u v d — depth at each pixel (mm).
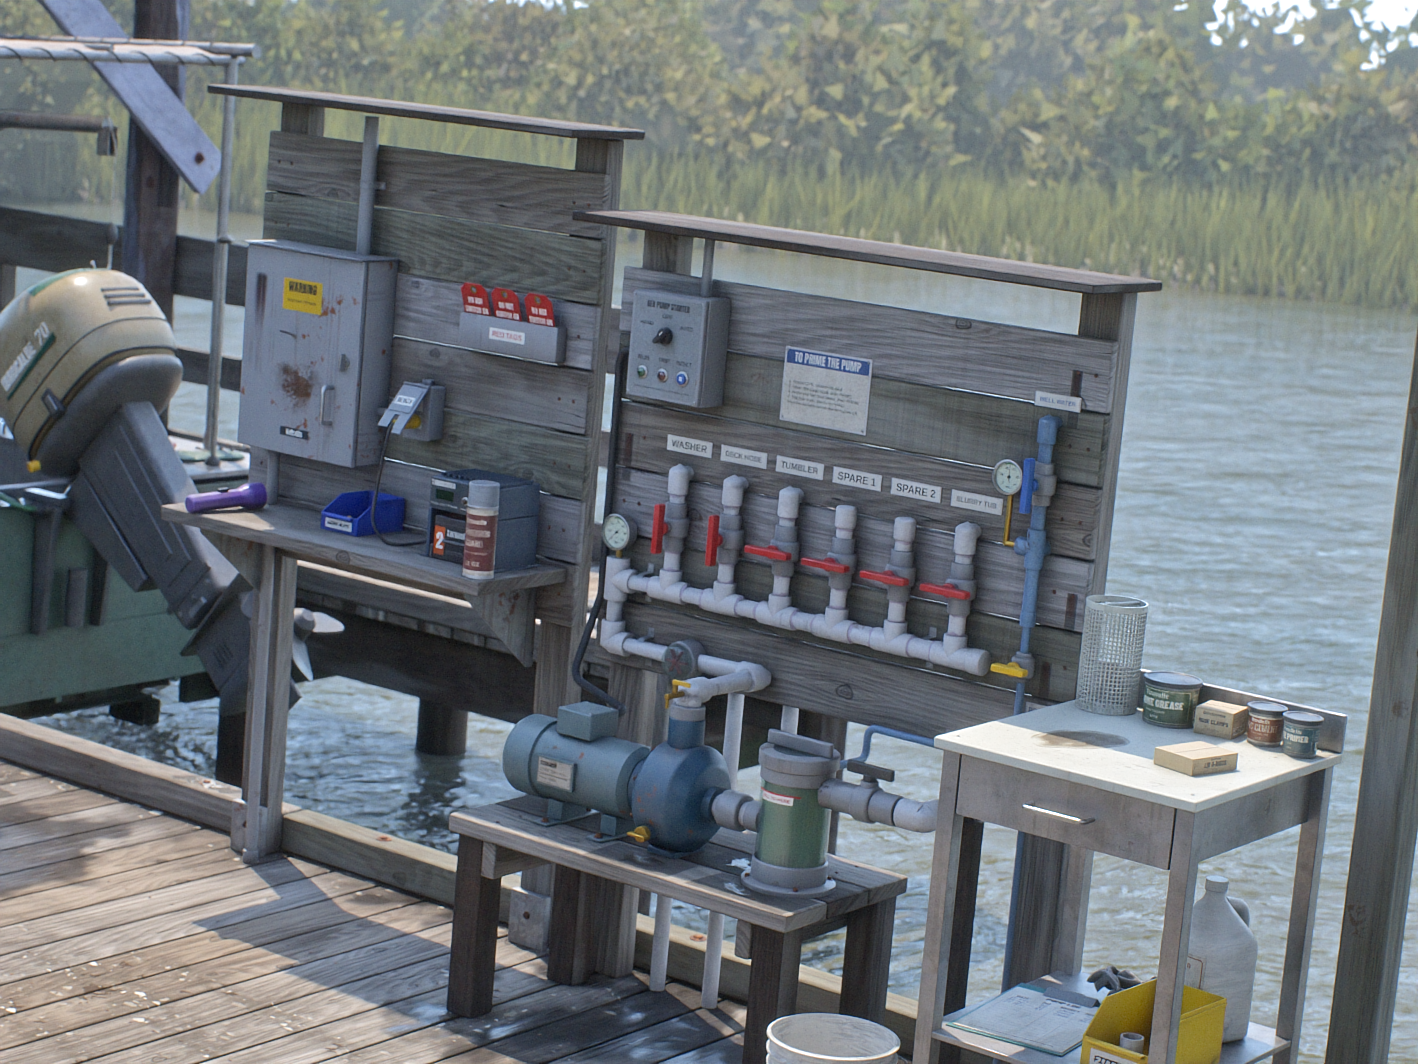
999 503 5768
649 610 6312
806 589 6063
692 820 5892
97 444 9102
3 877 6828
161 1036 5914
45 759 7702
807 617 6016
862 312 5921
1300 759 5357
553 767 6055
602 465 11176
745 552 6147
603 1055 6018
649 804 5883
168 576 8958
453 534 6429
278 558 7043
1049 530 5709
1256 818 5269
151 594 9647
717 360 6107
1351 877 5386
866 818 5672
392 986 6319
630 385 6179
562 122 6392
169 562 8950
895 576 5831
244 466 9927
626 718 6407
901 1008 6180
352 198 6773
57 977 6198
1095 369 5618
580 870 5928
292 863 7123
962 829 5733
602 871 5889
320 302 6705
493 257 6537
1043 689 5748
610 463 6311
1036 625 5750
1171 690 5497
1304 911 5463
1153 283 5609
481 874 6096
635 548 6320
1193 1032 5253
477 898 6116
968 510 5814
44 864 6957
